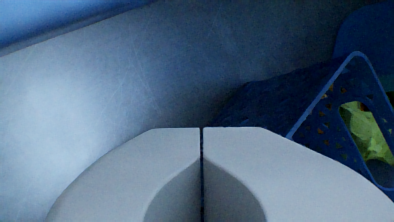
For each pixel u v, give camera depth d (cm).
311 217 11.9
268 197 12.6
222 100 62.5
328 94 62.3
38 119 49.7
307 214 12.0
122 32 55.8
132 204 12.5
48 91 50.5
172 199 13.8
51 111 50.5
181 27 60.3
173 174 13.8
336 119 63.4
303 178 13.4
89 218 12.0
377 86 59.0
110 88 54.3
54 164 50.1
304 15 72.3
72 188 13.1
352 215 12.0
